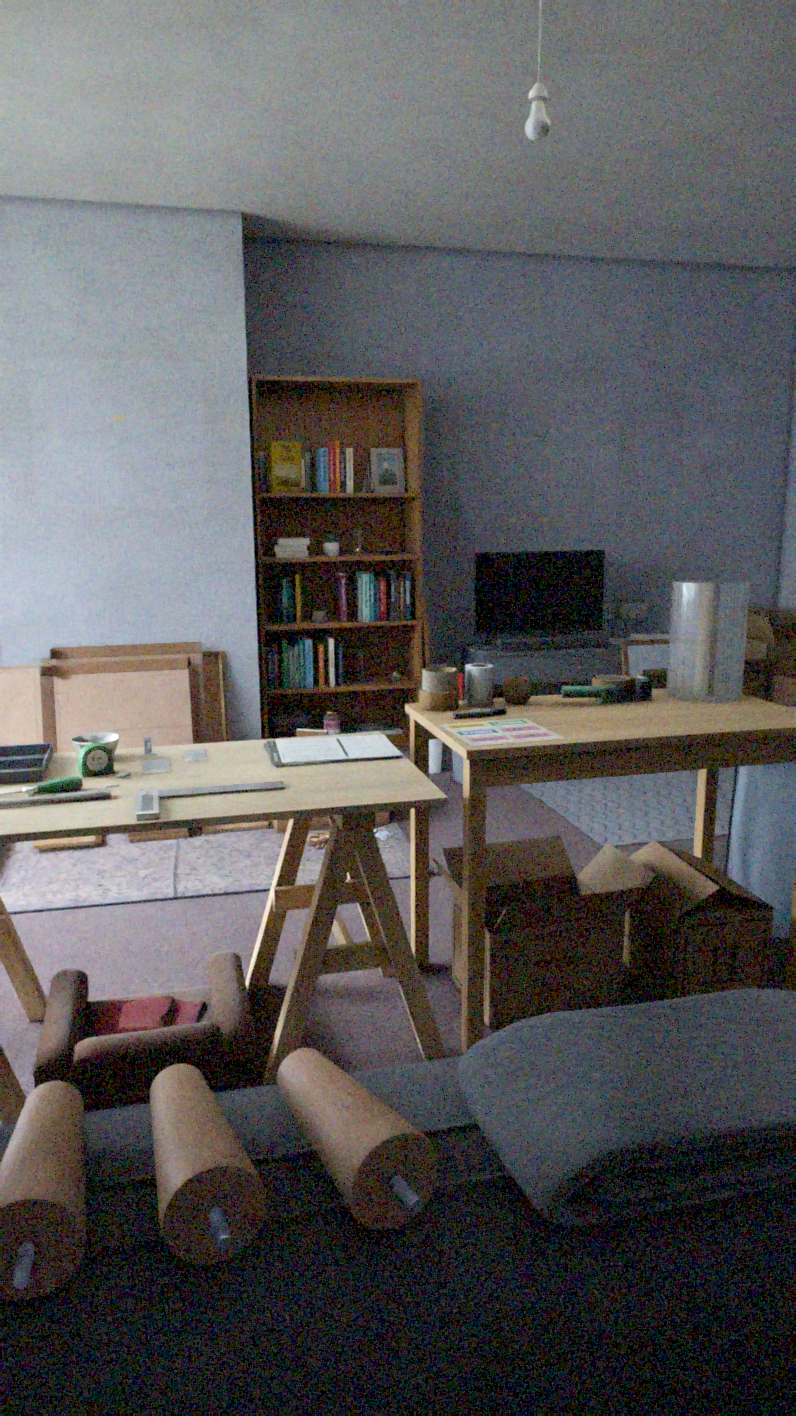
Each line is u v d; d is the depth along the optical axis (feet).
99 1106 6.540
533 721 7.365
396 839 11.661
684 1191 1.694
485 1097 1.886
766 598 18.194
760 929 7.656
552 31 8.414
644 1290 1.711
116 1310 1.532
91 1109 6.508
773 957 8.610
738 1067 1.922
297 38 8.502
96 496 13.742
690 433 17.143
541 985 7.496
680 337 16.738
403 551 16.210
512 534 16.705
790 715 7.504
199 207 13.242
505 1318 1.650
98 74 9.179
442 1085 2.079
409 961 6.793
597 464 16.831
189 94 9.633
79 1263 1.529
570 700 8.147
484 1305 1.638
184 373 13.702
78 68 9.052
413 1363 1.616
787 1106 1.791
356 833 6.500
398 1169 1.647
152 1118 1.835
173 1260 1.604
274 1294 1.583
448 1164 1.816
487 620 16.213
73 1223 1.517
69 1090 1.882
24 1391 1.464
